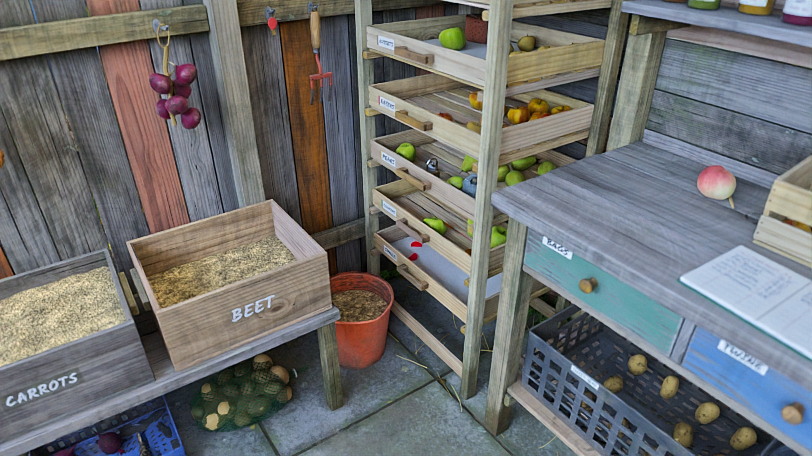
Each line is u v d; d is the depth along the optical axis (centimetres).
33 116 131.8
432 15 190.5
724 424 141.4
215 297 129.4
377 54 166.4
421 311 219.1
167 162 157.9
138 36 135.2
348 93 184.5
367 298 197.5
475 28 168.2
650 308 102.0
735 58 128.0
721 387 93.6
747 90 128.0
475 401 178.4
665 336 100.9
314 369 190.8
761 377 86.5
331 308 154.7
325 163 191.6
